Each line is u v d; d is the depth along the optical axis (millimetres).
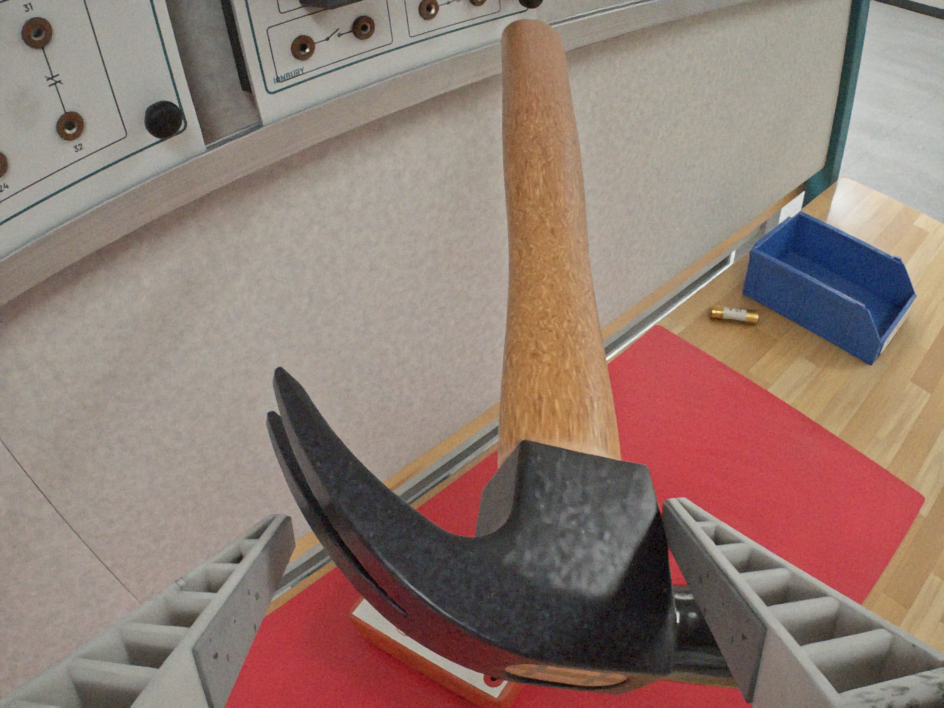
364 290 429
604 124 505
